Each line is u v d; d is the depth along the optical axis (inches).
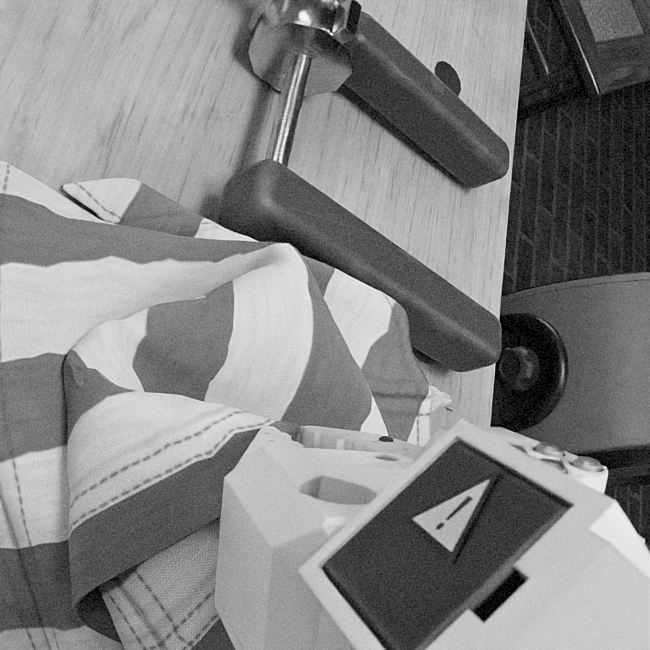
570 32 52.41
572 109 92.65
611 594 3.20
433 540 3.87
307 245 9.90
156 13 9.71
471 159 13.71
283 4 10.25
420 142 13.33
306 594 4.49
